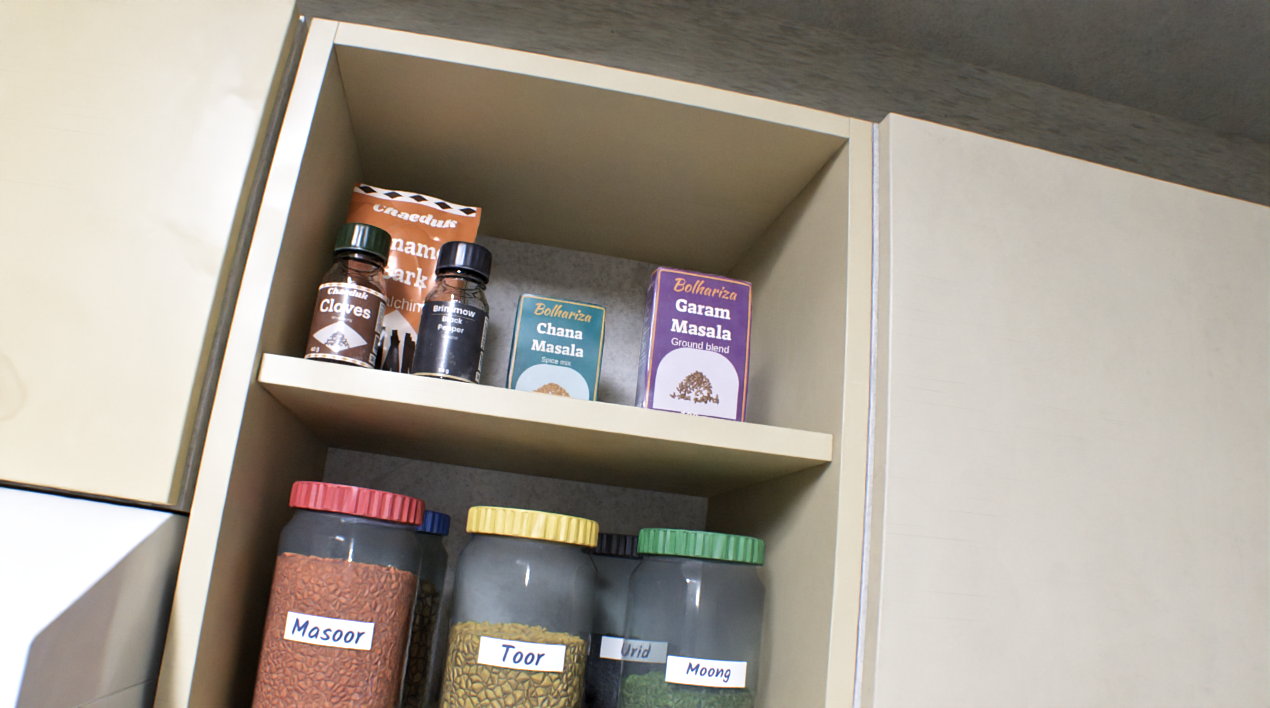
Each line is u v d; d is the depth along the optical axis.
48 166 0.459
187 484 0.450
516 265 0.825
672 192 0.691
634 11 0.929
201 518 0.446
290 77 0.525
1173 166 1.014
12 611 0.311
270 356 0.486
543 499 0.774
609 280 0.837
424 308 0.558
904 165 0.554
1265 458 0.549
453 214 0.652
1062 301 0.550
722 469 0.608
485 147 0.650
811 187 0.641
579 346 0.678
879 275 0.547
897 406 0.509
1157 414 0.541
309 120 0.514
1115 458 0.527
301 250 0.544
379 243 0.555
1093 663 0.489
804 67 0.949
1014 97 0.994
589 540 0.545
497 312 0.810
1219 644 0.507
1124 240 0.573
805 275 0.628
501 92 0.571
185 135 0.477
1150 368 0.550
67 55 0.477
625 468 0.658
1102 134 1.005
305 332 0.594
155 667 0.434
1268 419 0.557
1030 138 0.982
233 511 0.470
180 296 0.454
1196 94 0.979
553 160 0.660
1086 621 0.496
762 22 0.955
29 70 0.471
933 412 0.512
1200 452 0.540
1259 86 0.947
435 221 0.643
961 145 0.567
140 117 0.476
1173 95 0.988
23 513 0.397
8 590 0.325
